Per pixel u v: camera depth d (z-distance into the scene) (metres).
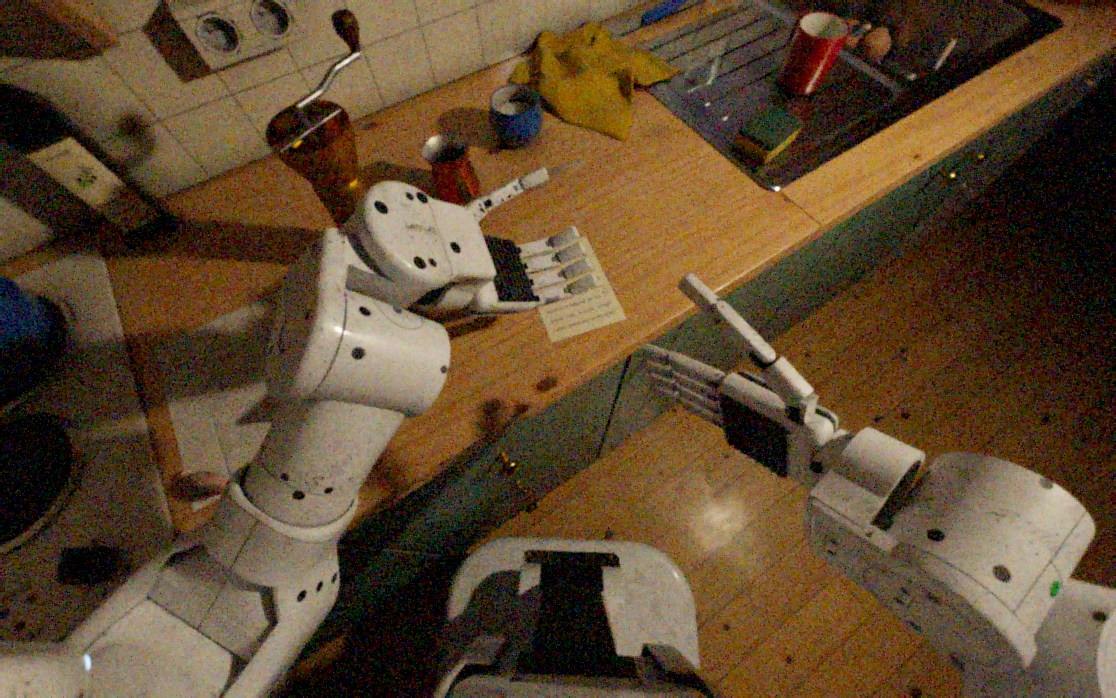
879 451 0.287
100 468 0.497
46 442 0.499
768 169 0.693
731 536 1.295
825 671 1.151
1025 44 0.823
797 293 1.039
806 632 1.189
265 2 0.558
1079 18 0.863
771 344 1.566
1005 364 1.522
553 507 1.336
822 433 0.307
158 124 0.614
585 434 0.907
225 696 0.296
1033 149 1.973
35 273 0.617
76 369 0.551
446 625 0.883
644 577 0.913
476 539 1.151
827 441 0.313
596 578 0.812
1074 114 2.046
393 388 0.292
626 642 0.864
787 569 1.255
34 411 0.528
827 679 1.143
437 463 0.502
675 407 1.469
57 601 0.440
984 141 0.910
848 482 0.286
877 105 0.765
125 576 0.449
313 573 0.336
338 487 0.309
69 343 0.563
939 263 1.710
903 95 0.766
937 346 1.555
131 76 0.562
